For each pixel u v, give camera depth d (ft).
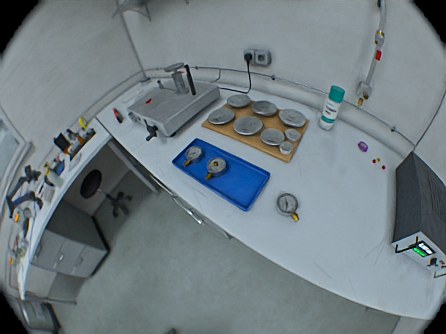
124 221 4.659
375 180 1.329
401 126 1.170
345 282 0.856
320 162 1.604
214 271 3.549
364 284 0.769
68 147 2.824
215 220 1.411
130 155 5.744
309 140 1.813
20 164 1.565
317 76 1.762
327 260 1.026
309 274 0.998
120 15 2.253
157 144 2.153
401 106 1.003
